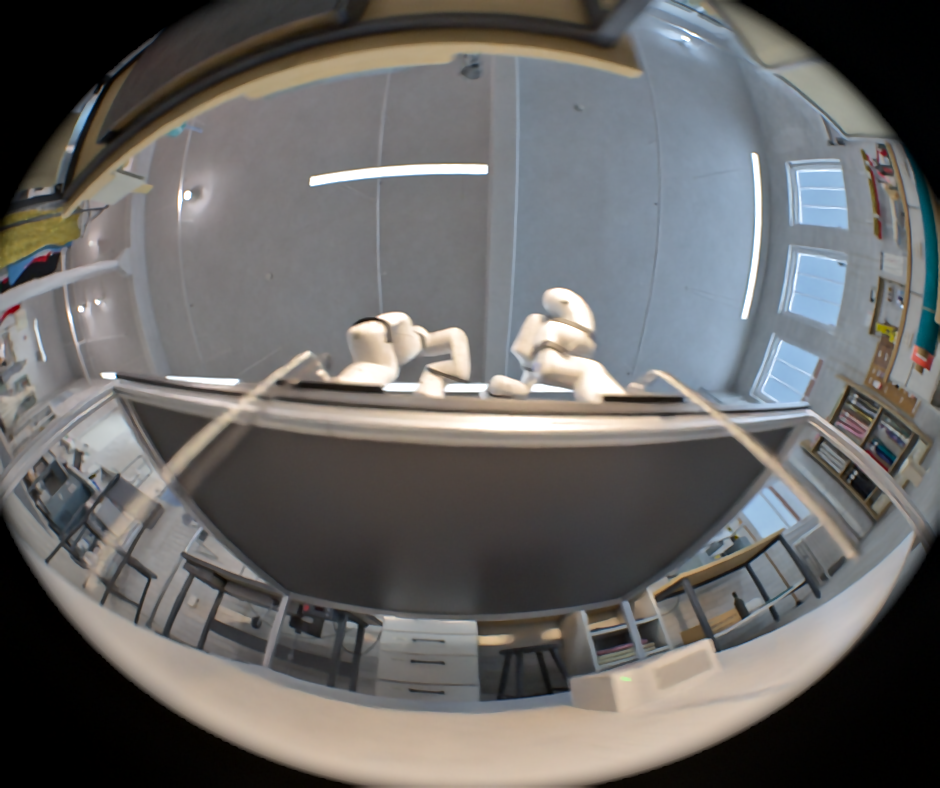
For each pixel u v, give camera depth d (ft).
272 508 1.589
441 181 9.752
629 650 2.398
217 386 1.161
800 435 1.377
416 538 1.707
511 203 9.341
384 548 1.793
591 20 0.501
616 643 3.244
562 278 11.771
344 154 8.844
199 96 0.603
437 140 8.849
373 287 11.711
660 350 13.464
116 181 0.977
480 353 13.285
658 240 10.022
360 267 11.277
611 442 1.205
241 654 2.112
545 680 2.339
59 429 0.486
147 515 2.175
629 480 1.495
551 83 7.321
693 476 1.551
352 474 1.390
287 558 2.037
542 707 0.945
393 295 11.916
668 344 13.316
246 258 10.590
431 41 0.709
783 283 10.089
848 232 4.754
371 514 1.567
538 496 1.506
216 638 2.212
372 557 1.884
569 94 7.600
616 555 2.051
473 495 1.479
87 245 7.534
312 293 11.659
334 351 12.994
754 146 7.527
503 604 2.644
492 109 7.473
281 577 2.411
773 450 1.554
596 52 0.721
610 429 1.169
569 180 9.756
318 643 3.158
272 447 1.306
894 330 2.050
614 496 1.561
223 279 10.916
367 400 1.207
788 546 3.074
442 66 6.811
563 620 3.796
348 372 1.760
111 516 3.134
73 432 6.189
